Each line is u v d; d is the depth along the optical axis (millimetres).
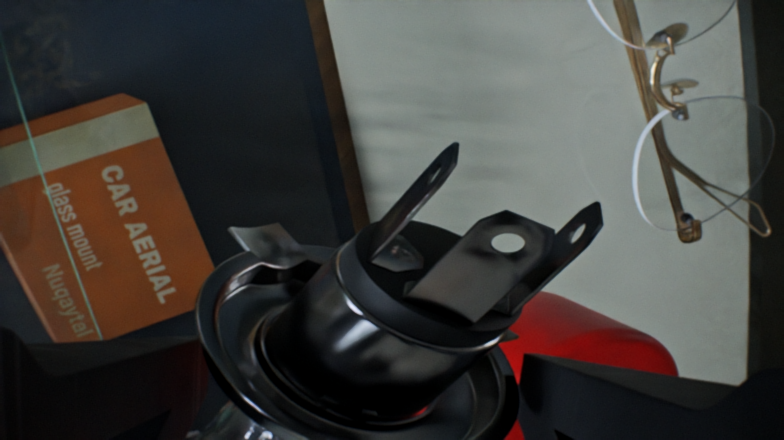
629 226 451
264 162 637
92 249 558
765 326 354
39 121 553
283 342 124
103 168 544
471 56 503
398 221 113
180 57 587
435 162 114
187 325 653
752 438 75
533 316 261
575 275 504
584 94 440
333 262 120
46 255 546
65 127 526
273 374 124
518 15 456
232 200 637
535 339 250
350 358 118
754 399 76
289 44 616
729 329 419
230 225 642
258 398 115
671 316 450
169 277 586
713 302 421
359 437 123
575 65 437
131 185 555
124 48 570
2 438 73
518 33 462
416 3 525
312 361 121
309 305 121
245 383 116
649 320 465
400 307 113
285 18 609
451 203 581
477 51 496
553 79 455
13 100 550
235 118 618
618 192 448
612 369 120
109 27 561
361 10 578
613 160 442
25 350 76
